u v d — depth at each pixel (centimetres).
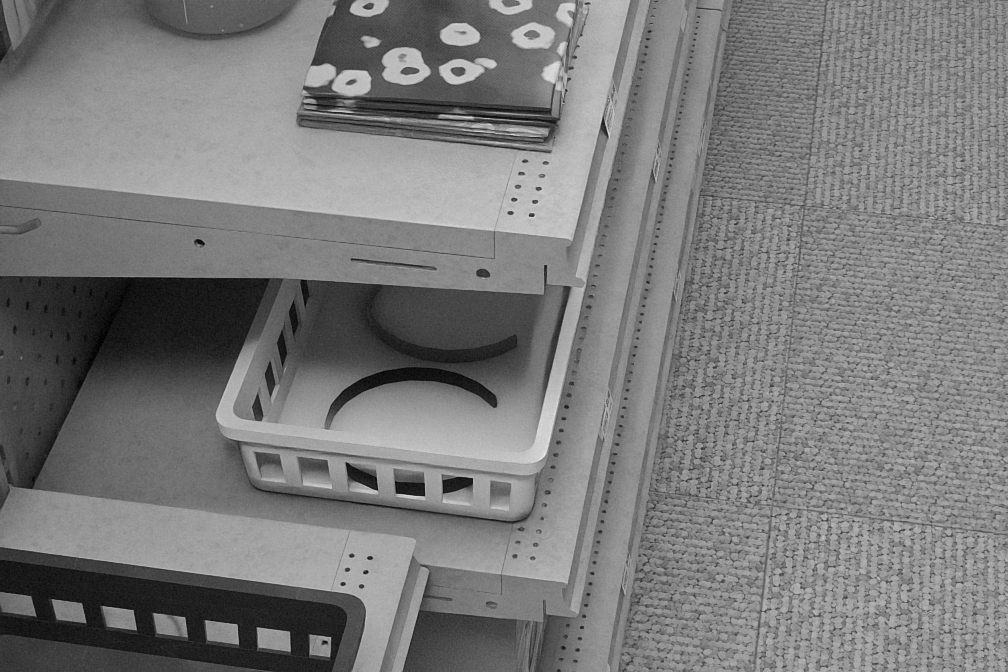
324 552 134.6
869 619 193.4
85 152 121.8
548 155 121.2
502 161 120.8
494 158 121.0
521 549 138.6
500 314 156.1
